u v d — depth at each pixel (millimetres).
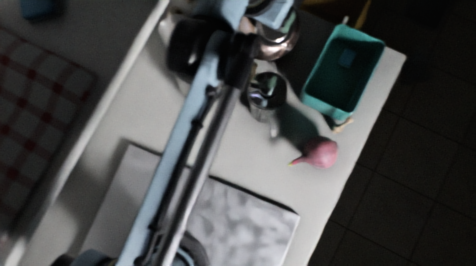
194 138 322
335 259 1595
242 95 817
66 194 808
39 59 377
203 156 281
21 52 377
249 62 292
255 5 422
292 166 783
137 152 797
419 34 1733
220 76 333
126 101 834
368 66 802
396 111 1682
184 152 320
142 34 399
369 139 1669
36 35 401
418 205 1607
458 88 1679
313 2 1639
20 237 366
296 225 748
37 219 377
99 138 824
